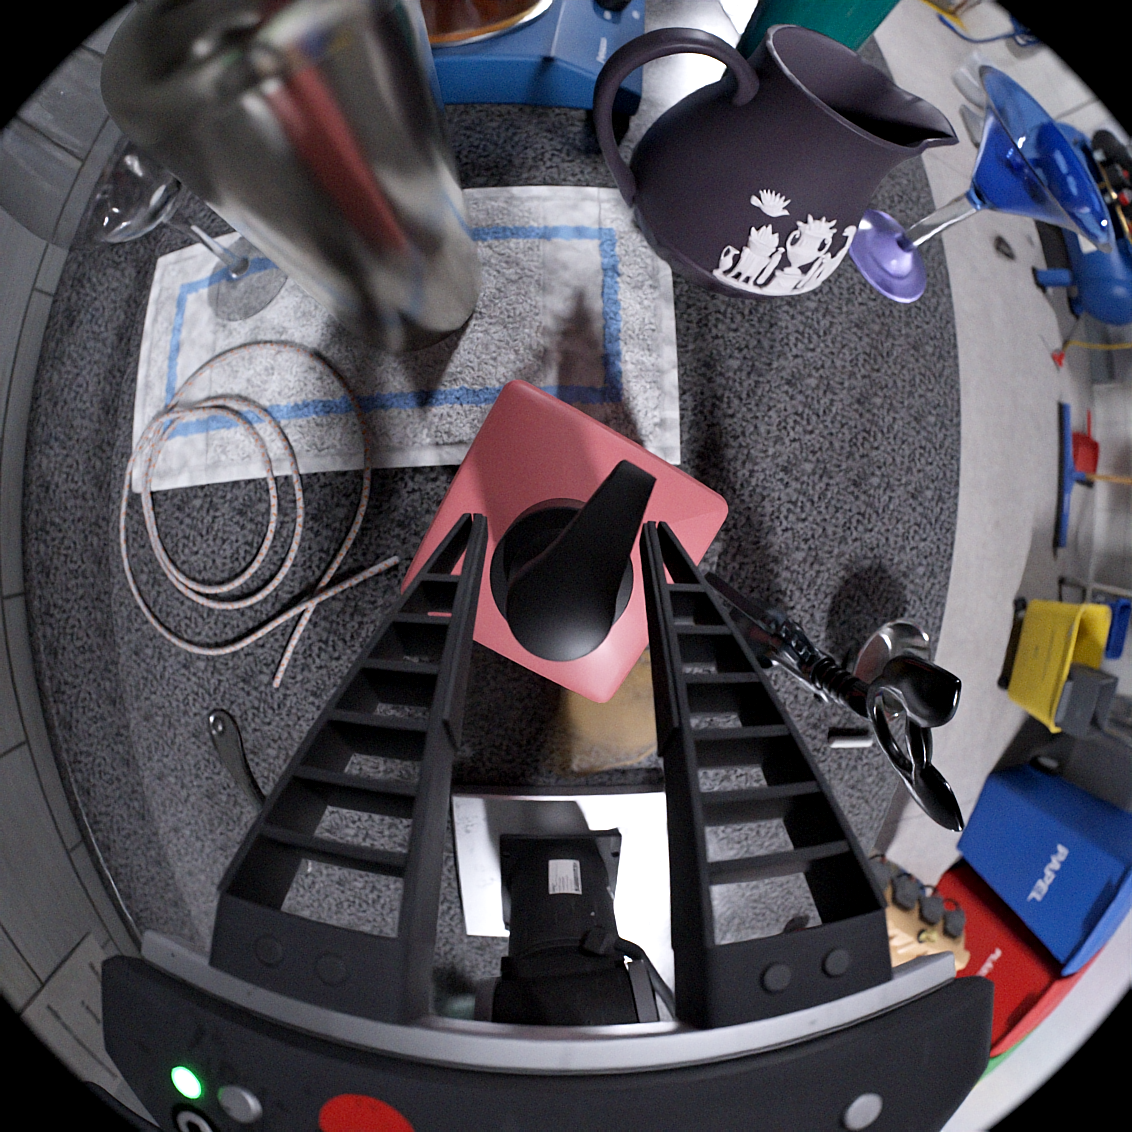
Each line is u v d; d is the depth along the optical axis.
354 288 0.160
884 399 0.276
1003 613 1.288
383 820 0.293
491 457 0.141
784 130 0.120
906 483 0.284
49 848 0.167
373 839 0.295
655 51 0.099
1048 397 1.204
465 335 0.256
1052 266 1.135
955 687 0.103
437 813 0.067
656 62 0.236
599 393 0.264
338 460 0.261
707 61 0.236
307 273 0.142
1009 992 0.730
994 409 1.198
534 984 0.175
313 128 0.072
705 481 0.277
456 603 0.089
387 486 0.268
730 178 0.153
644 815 0.285
